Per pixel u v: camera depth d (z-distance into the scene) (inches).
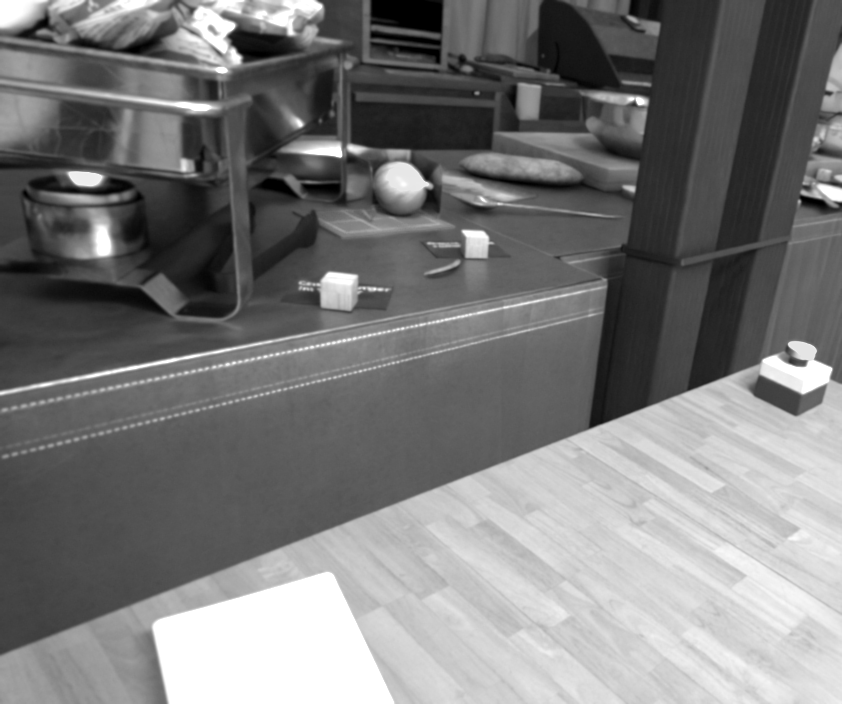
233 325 27.79
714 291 46.01
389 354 31.00
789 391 37.26
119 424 23.96
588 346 40.97
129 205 28.62
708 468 31.49
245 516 28.67
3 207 35.32
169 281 28.48
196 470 26.49
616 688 20.24
